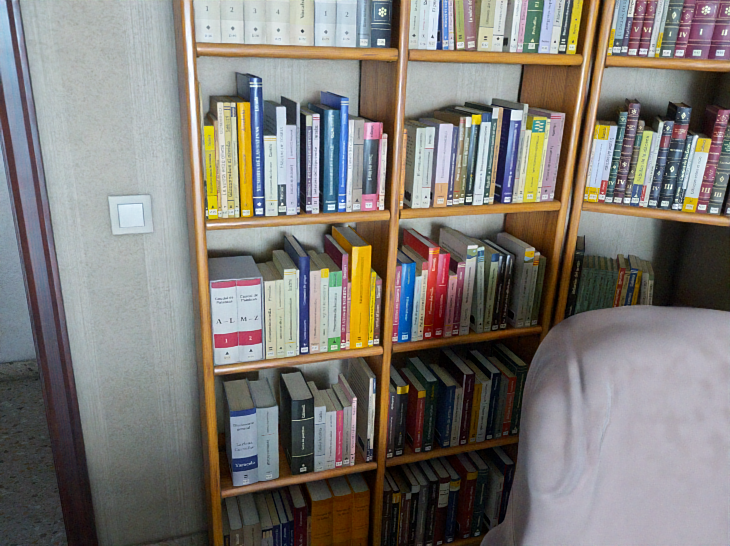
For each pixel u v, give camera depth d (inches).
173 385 65.06
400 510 68.01
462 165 56.07
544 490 36.84
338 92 60.00
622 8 54.52
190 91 46.18
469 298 61.16
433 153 55.57
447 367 68.06
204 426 59.74
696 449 40.07
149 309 61.45
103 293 59.49
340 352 58.36
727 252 74.44
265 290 54.09
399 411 63.32
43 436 93.41
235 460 59.15
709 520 40.64
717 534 40.70
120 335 61.42
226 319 53.81
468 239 60.91
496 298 62.22
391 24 51.11
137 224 57.71
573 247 61.92
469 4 51.00
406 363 68.14
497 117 55.35
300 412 59.58
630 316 43.41
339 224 64.74
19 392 104.39
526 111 56.10
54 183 54.83
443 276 59.43
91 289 59.00
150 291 60.86
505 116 56.77
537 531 38.34
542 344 45.08
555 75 59.51
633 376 39.07
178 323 62.90
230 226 50.74
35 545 73.75
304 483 66.60
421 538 70.54
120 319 60.87
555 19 53.88
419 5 49.79
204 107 56.61
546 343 44.28
